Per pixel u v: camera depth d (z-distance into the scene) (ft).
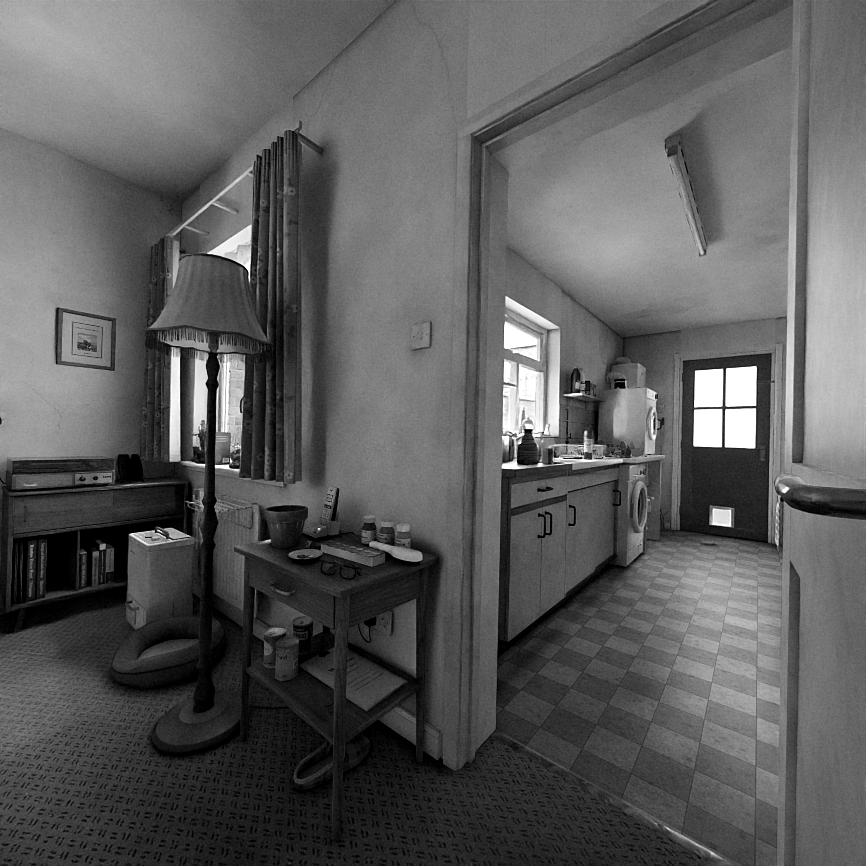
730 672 5.997
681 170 6.276
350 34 5.395
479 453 4.261
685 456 15.535
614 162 6.343
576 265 10.122
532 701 5.227
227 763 4.144
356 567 3.520
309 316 6.008
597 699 5.299
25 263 7.497
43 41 5.595
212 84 6.224
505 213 4.711
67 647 6.260
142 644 5.913
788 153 6.057
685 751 4.443
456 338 4.202
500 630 6.173
